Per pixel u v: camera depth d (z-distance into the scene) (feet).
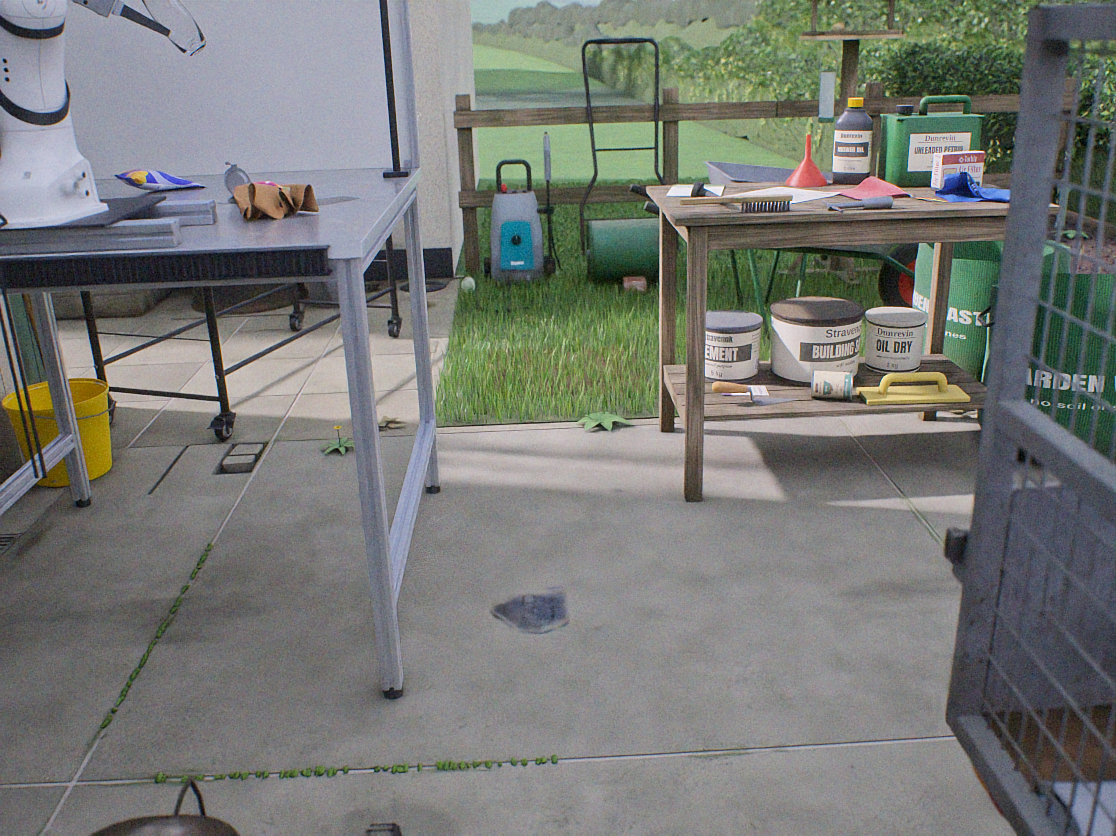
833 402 9.062
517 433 10.602
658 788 5.557
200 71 8.074
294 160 8.343
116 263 5.237
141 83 8.089
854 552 7.991
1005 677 3.686
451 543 8.339
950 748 5.781
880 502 8.815
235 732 6.109
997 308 3.476
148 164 8.311
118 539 8.569
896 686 6.347
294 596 7.607
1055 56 3.112
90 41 7.963
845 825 5.247
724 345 9.494
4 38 5.095
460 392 11.842
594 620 7.181
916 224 8.202
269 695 6.453
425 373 8.861
